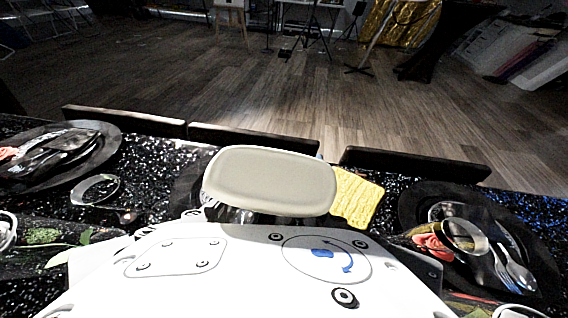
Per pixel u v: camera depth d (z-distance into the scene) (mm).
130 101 1853
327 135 1688
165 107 1821
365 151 581
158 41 3150
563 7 2547
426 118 2007
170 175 511
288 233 76
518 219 468
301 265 53
